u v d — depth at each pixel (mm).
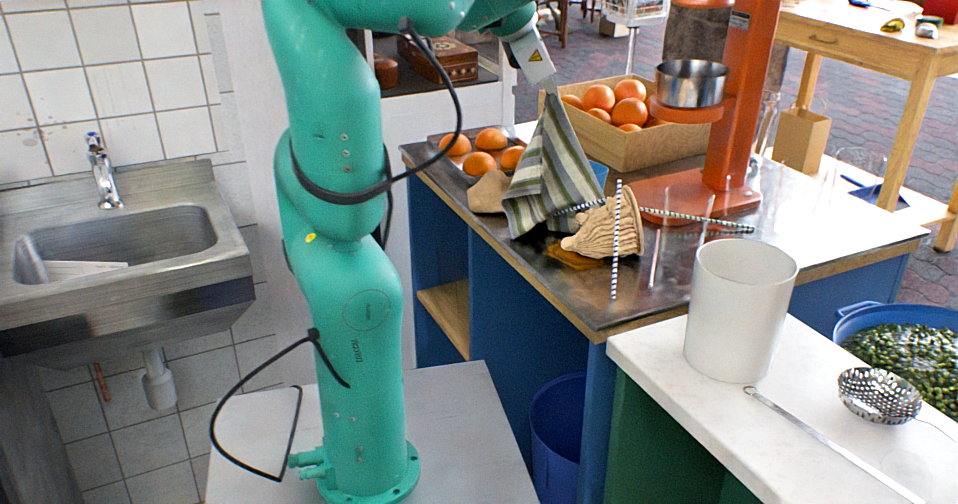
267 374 1904
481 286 1550
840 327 1167
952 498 810
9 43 1359
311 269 770
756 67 1326
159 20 1439
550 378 1765
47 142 1454
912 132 2660
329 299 742
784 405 936
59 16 1371
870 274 1329
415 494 899
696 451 1229
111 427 1790
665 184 1467
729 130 1377
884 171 3799
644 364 1006
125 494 1890
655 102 1324
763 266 988
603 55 5765
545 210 1278
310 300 764
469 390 1061
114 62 1440
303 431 995
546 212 1278
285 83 667
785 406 934
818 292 1290
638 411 1119
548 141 1263
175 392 1669
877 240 1295
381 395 822
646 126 1626
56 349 1298
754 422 910
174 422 1855
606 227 1204
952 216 3004
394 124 1943
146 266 1301
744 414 922
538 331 1679
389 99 1906
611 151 1572
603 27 6324
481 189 1416
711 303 929
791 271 943
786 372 991
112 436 1802
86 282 1255
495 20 1010
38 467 1405
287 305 1841
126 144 1513
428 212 1806
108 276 1273
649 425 1146
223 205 1504
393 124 1942
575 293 1160
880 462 854
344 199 693
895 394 935
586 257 1255
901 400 927
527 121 4526
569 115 1680
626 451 1151
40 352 1285
